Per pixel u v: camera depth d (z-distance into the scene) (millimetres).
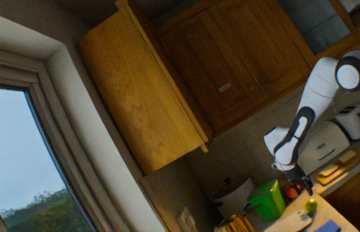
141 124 1066
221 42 1557
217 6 1567
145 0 1656
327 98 748
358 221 1114
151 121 1059
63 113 1010
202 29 1584
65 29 1131
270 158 1783
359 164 1098
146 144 1060
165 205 1079
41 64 1030
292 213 1119
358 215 1117
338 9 1427
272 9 1507
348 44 1414
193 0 1920
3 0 694
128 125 1075
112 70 1095
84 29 1404
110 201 971
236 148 1827
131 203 970
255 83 1516
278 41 1504
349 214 1131
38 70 987
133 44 1083
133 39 1084
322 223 868
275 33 1501
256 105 1511
